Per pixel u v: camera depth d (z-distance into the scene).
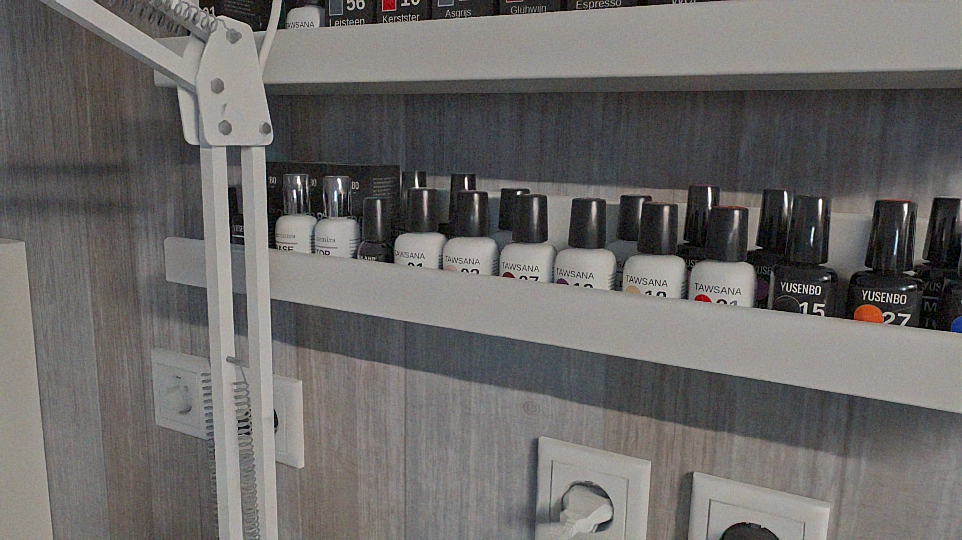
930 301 0.352
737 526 0.455
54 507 0.855
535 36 0.365
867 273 0.329
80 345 0.780
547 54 0.364
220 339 0.427
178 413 0.704
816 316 0.328
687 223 0.408
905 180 0.392
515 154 0.500
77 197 0.743
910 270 0.327
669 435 0.478
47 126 0.750
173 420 0.710
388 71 0.410
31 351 0.816
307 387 0.628
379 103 0.548
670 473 0.481
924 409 0.404
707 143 0.438
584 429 0.507
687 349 0.352
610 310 0.368
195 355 0.693
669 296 0.373
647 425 0.484
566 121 0.479
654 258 0.377
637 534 0.490
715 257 0.362
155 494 0.756
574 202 0.394
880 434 0.417
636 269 0.377
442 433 0.566
